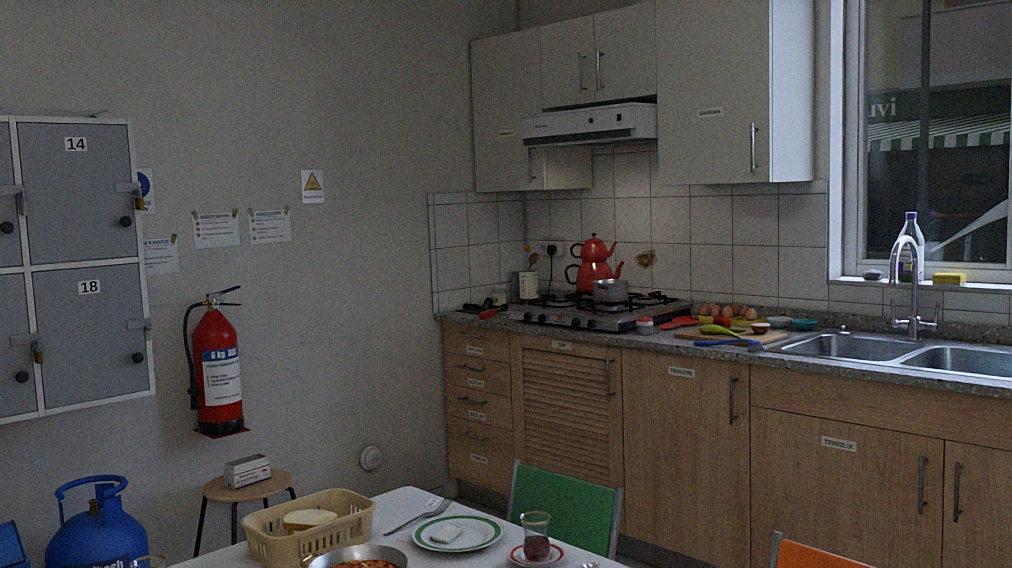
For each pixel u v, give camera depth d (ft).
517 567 5.227
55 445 9.101
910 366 8.054
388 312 12.100
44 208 7.877
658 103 10.532
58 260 7.986
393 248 12.100
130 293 8.467
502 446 12.086
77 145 8.045
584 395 10.860
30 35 8.717
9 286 7.710
